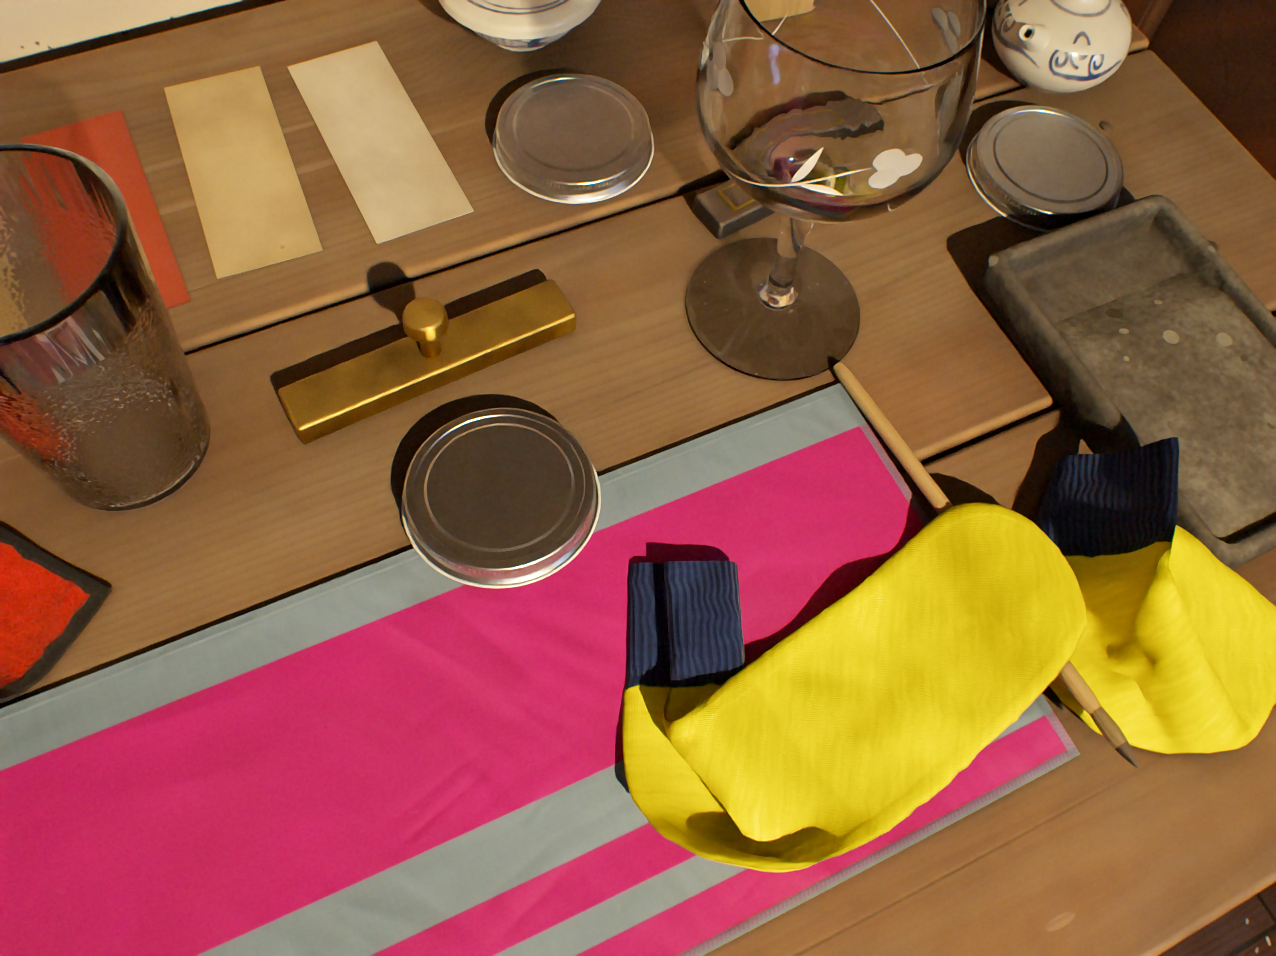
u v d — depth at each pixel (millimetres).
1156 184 513
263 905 334
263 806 348
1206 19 753
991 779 369
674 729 351
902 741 369
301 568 390
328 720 363
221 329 437
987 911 350
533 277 460
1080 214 486
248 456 410
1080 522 401
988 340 461
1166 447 396
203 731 358
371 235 465
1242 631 387
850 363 450
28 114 485
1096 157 504
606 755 364
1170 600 357
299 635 376
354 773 355
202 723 359
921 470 414
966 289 474
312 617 380
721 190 476
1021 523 398
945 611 393
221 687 365
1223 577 385
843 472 423
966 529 396
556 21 492
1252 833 368
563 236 472
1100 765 376
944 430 438
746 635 388
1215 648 390
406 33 526
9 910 327
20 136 479
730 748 348
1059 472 420
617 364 442
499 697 371
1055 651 369
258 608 382
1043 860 359
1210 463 418
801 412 434
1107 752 379
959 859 358
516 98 495
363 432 419
